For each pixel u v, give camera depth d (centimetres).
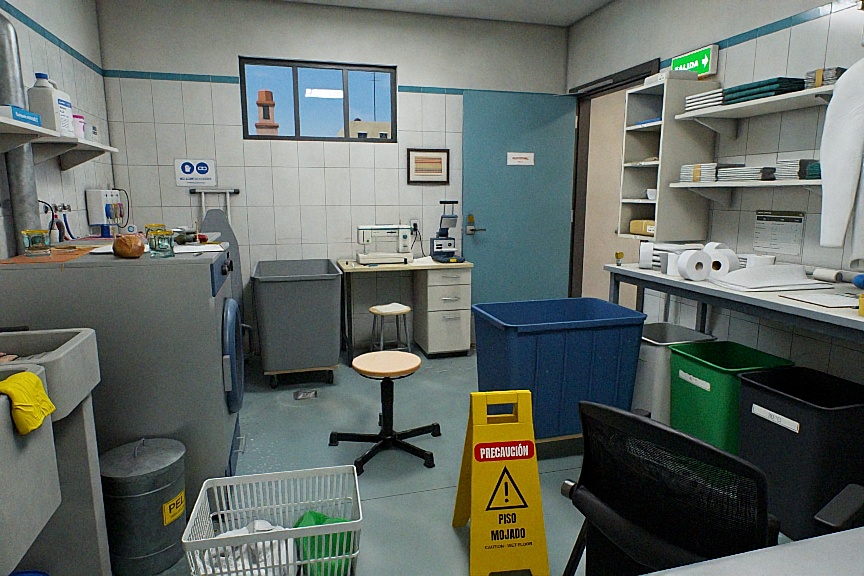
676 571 55.6
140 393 201.6
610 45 407.9
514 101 441.1
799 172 242.0
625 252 516.6
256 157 414.3
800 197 265.3
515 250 463.4
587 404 125.5
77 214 317.4
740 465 99.1
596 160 492.2
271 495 235.9
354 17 416.5
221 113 402.7
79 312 191.6
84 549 164.2
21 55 256.4
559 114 453.6
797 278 241.5
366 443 285.0
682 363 255.6
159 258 198.9
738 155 299.9
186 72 392.0
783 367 236.0
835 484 197.0
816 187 232.3
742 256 272.7
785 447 203.8
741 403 221.7
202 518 188.4
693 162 313.3
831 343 253.9
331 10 411.2
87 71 346.9
